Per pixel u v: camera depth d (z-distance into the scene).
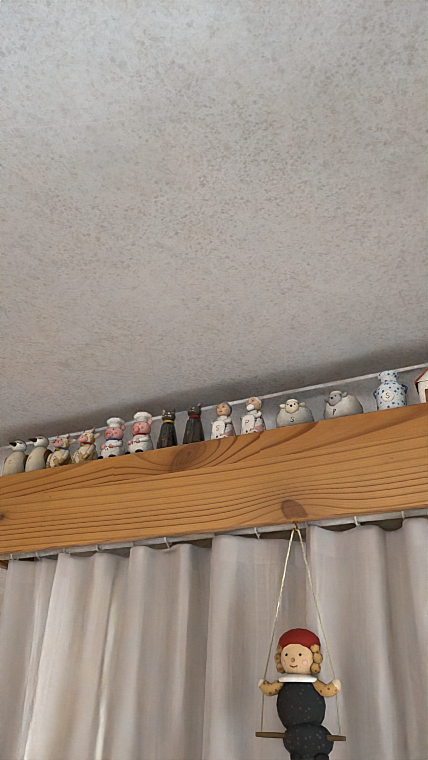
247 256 0.780
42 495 1.085
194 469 0.971
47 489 1.085
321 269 0.798
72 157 0.653
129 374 1.044
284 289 0.835
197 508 0.940
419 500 0.802
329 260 0.782
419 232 0.735
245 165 0.656
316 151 0.638
